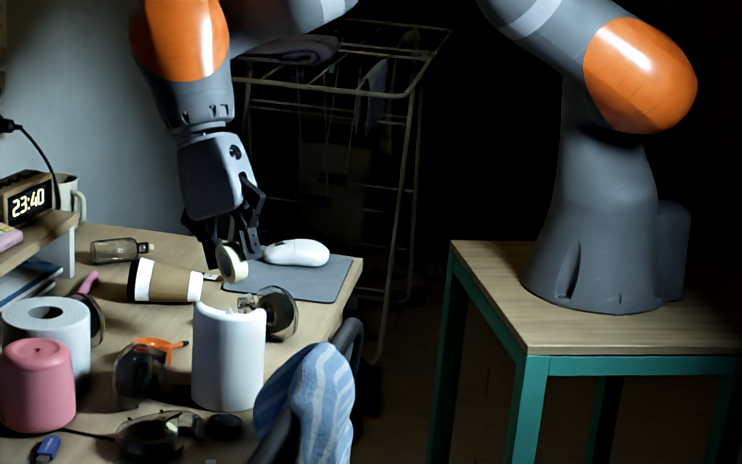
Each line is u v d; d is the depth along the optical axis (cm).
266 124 350.6
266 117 349.7
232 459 119.6
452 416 207.0
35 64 194.8
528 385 157.3
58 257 165.2
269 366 142.6
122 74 237.2
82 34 213.5
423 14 522.6
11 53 185.3
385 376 307.8
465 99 638.2
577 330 161.9
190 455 119.7
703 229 447.7
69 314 129.4
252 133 359.1
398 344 329.7
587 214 168.1
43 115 200.8
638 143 173.6
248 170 139.8
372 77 261.4
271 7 142.3
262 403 115.4
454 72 621.9
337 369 108.0
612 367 159.0
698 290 397.7
